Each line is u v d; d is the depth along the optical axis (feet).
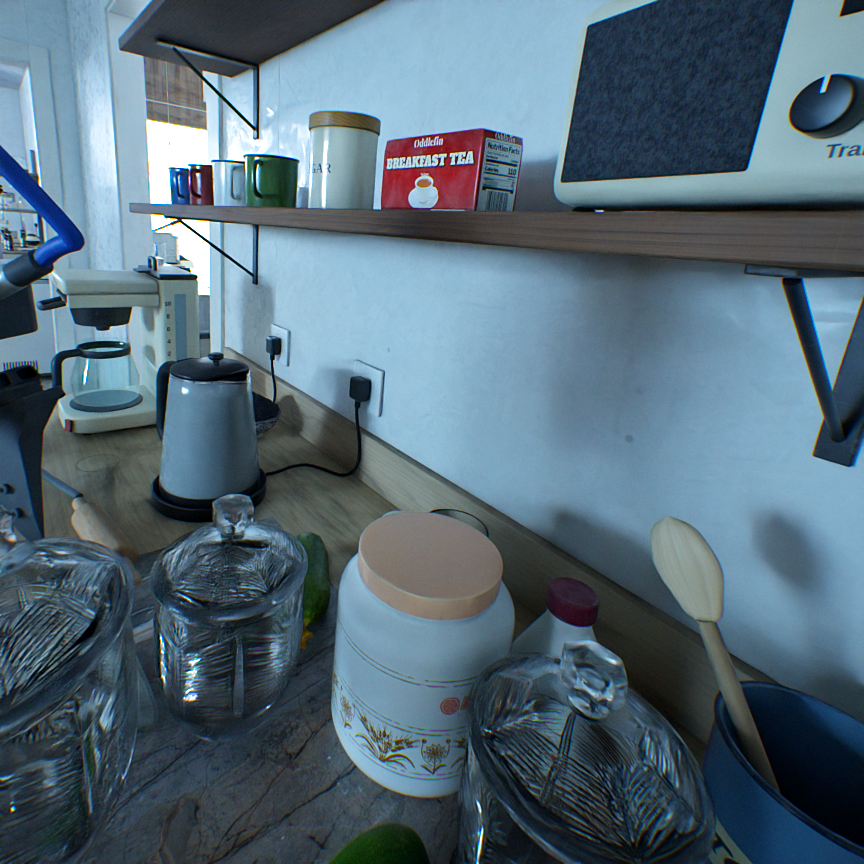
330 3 2.668
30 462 0.976
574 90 1.343
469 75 2.203
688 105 1.104
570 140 1.347
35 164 18.378
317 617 1.896
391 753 1.369
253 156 2.646
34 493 0.975
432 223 1.287
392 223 1.416
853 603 1.358
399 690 1.318
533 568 2.085
